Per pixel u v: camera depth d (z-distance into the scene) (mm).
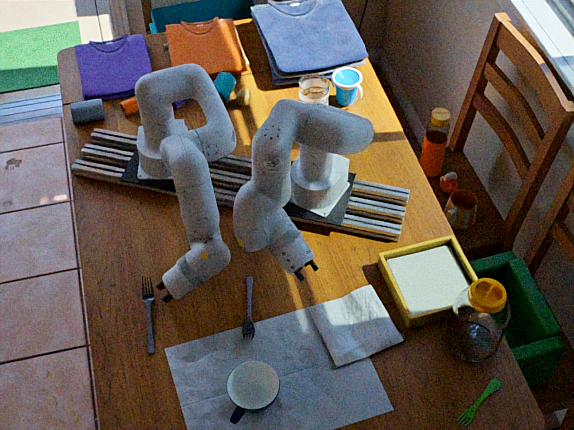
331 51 2334
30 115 3342
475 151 2740
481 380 1738
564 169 2185
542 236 2138
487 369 1755
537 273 2460
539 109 2256
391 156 2158
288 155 1592
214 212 1760
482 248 2344
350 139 1616
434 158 2441
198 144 1776
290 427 1671
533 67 2122
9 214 3010
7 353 2638
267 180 1619
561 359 2105
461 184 2490
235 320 1835
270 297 1874
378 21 3378
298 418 1683
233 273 1917
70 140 2198
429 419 1682
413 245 1913
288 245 1729
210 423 1677
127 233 1994
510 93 2238
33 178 3124
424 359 1771
